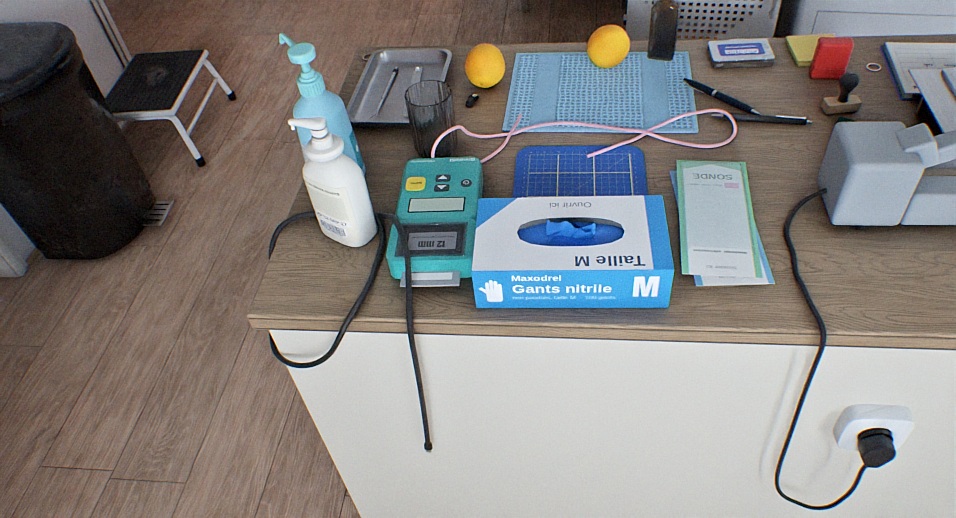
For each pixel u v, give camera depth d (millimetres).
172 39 3164
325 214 910
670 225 914
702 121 1057
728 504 1130
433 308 851
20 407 1856
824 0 1795
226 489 1648
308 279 901
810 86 1094
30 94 1818
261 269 2130
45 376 1919
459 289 869
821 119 1037
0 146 1874
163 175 2488
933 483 1020
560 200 866
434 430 1051
